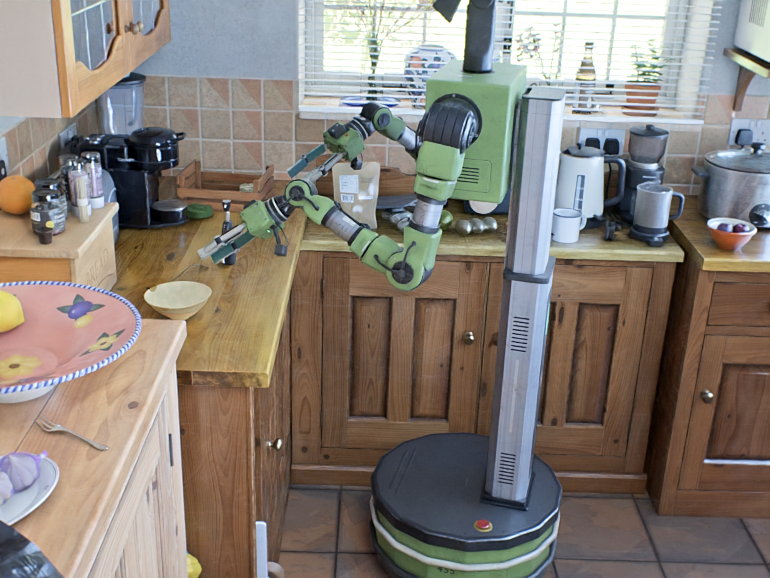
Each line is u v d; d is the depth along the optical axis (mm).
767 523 3007
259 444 2215
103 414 1535
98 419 1521
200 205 2844
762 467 2954
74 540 1247
